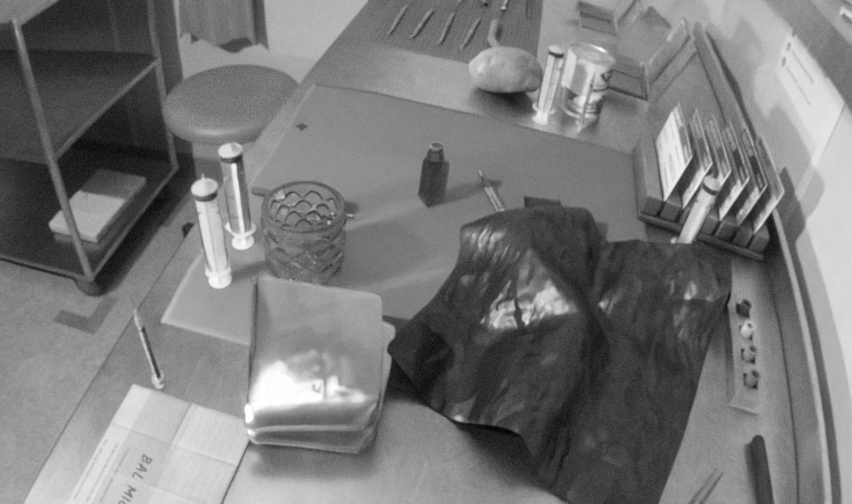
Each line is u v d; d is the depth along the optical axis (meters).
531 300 0.610
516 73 0.889
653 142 0.813
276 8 1.600
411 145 0.835
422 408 0.584
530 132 0.871
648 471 0.531
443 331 0.628
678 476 0.536
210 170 2.150
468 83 0.955
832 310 0.625
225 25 1.603
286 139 0.838
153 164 2.035
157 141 2.116
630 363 0.611
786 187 0.812
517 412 0.525
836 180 0.642
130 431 0.556
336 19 1.579
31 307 1.830
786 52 0.806
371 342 0.544
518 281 0.624
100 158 2.066
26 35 1.876
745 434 0.563
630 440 0.550
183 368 0.606
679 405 0.583
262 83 1.468
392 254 0.704
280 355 0.532
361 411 0.508
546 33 1.114
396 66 0.981
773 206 0.667
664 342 0.632
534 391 0.536
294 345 0.538
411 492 0.532
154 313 0.648
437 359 0.603
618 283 0.656
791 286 0.641
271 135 0.846
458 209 0.755
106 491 0.518
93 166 2.038
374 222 0.736
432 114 0.888
